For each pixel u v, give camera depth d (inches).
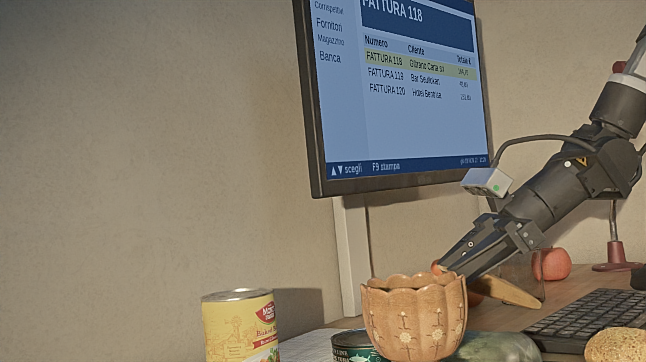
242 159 38.28
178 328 33.62
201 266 35.17
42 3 29.12
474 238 33.77
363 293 20.73
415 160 41.75
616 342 26.76
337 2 36.32
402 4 42.03
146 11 33.63
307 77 34.02
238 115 38.31
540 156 60.04
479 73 50.68
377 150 38.33
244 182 38.26
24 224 27.67
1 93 27.33
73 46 30.17
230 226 37.09
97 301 30.09
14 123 27.67
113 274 30.87
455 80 47.25
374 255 48.35
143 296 32.09
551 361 29.52
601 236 57.65
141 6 33.41
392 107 40.05
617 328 28.00
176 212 34.13
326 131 34.57
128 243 31.66
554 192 32.38
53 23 29.46
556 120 59.16
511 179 31.43
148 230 32.64
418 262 53.31
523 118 60.68
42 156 28.55
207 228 35.72
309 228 42.64
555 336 31.90
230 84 38.00
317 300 42.69
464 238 34.58
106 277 30.56
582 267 55.59
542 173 33.12
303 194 42.43
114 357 30.55
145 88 33.20
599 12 56.86
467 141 48.01
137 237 32.10
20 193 27.64
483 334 26.84
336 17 36.13
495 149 62.17
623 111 32.51
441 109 45.16
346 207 44.46
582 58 57.77
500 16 61.33
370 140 37.83
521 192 32.89
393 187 39.47
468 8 50.05
